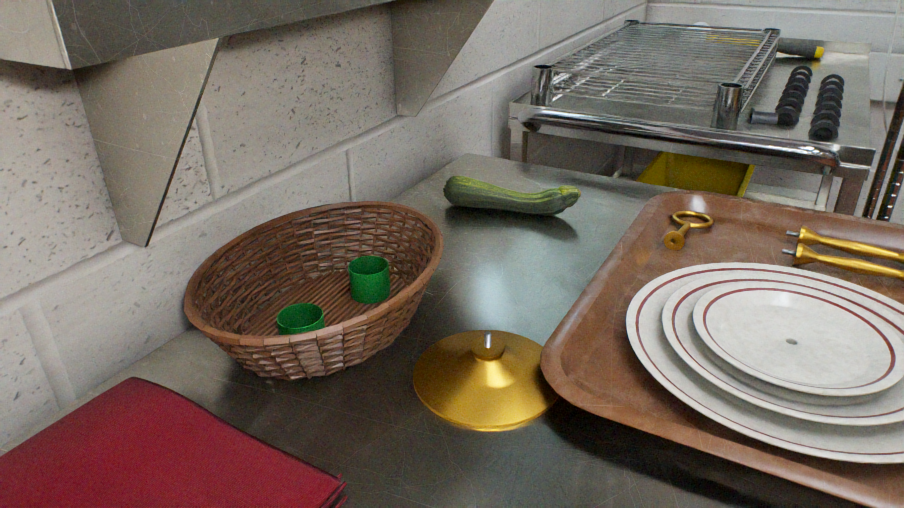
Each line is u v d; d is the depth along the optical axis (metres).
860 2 1.630
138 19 0.306
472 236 0.766
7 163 0.457
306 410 0.504
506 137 1.206
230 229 0.655
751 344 0.538
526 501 0.424
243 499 0.405
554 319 0.610
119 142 0.490
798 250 0.670
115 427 0.450
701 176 1.761
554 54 1.326
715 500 0.422
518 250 0.733
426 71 0.818
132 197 0.513
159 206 0.501
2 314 0.476
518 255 0.722
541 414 0.496
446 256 0.723
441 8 0.771
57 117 0.480
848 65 1.435
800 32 1.720
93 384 0.556
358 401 0.513
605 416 0.462
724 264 0.657
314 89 0.718
